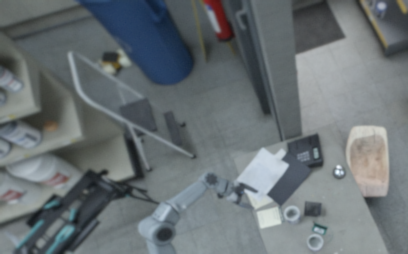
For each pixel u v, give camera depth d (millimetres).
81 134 1770
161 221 832
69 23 2720
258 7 741
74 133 1769
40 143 1749
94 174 1784
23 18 2527
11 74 1434
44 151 1777
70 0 2530
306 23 2710
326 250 1316
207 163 2405
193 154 2423
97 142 2333
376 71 2600
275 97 1111
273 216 1349
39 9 2509
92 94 2551
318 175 1396
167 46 2218
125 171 2390
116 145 2310
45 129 1754
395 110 2512
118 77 2589
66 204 1742
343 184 1386
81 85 2571
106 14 1844
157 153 2425
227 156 2419
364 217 1350
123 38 2050
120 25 1940
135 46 2119
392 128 2474
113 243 2257
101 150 2301
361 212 1355
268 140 2450
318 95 2546
